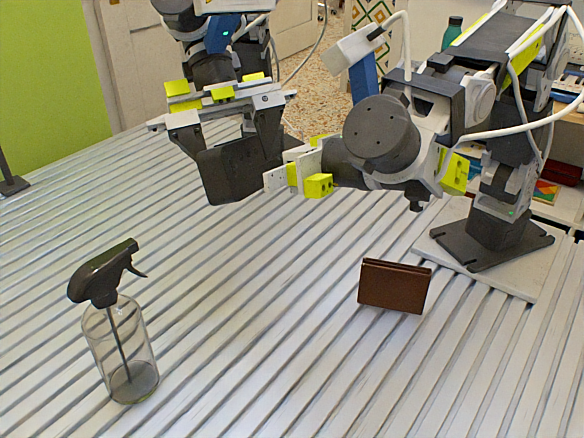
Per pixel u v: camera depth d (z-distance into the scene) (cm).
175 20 52.7
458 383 65.6
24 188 105.9
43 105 122.8
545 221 188.1
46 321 74.5
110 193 104.8
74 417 61.1
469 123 46.8
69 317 75.2
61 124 128.9
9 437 58.6
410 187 48.0
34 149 125.2
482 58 47.9
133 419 61.0
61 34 119.8
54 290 80.1
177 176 110.8
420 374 67.0
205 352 69.8
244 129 109.5
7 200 102.4
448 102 43.1
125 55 187.2
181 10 52.6
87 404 62.6
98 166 114.6
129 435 60.1
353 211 99.5
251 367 67.7
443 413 61.9
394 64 198.5
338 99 339.9
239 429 60.0
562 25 54.1
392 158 41.2
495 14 55.3
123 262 53.7
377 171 45.1
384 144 40.0
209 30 57.0
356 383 67.0
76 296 50.5
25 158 124.1
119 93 191.7
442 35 181.8
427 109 49.4
